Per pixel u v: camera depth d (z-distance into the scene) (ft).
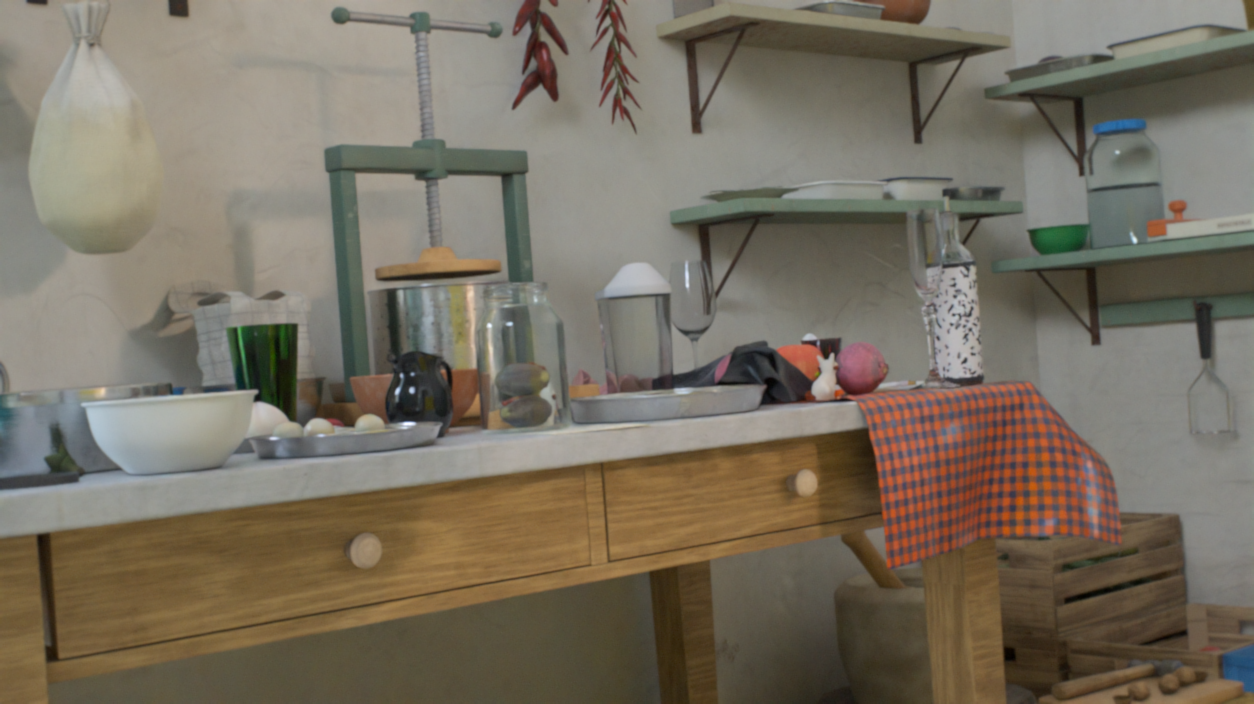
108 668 4.711
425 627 8.174
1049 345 11.569
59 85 6.534
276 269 7.727
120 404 4.747
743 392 6.267
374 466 5.107
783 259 9.986
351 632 7.897
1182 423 10.809
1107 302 11.191
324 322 7.881
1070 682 8.386
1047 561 9.853
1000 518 7.206
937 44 10.259
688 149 9.510
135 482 4.602
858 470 6.849
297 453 5.234
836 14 9.571
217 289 7.507
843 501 6.779
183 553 4.871
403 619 8.092
